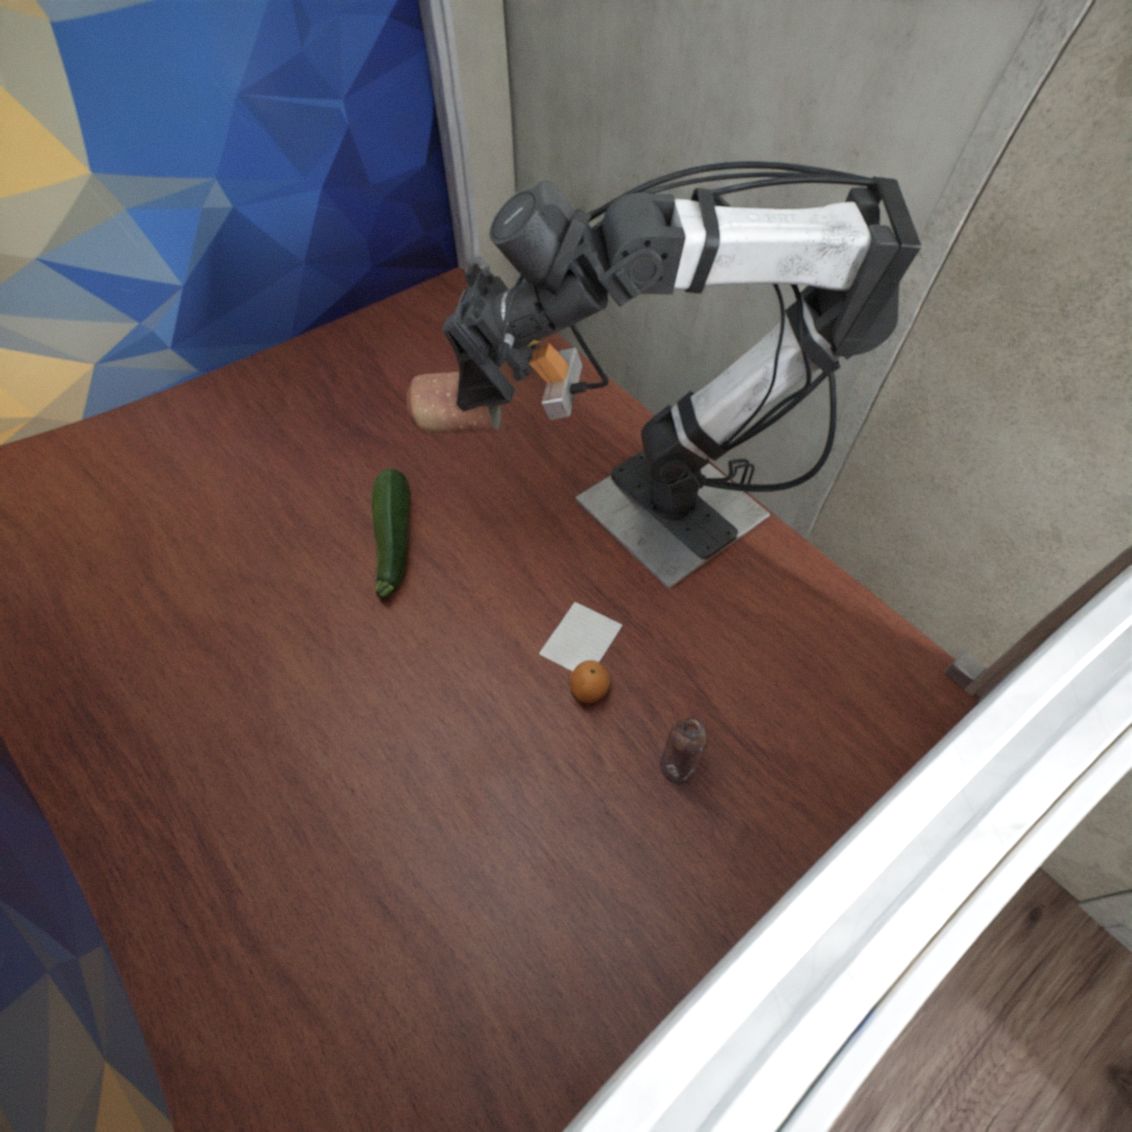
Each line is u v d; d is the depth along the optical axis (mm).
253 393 1147
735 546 1027
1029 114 912
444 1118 679
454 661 915
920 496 1290
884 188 727
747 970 191
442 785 832
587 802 828
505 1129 676
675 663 925
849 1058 182
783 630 957
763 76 1132
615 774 846
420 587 971
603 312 1747
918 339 1137
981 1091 1388
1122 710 234
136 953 741
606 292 732
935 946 196
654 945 754
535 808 822
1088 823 1410
